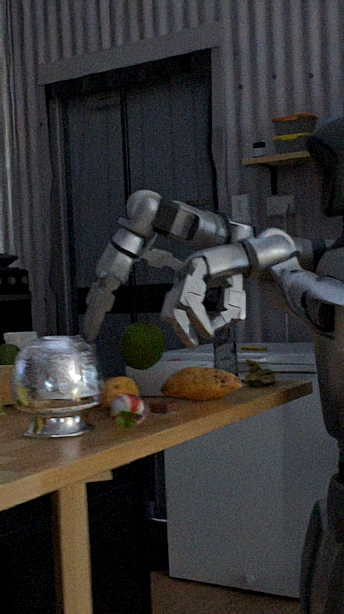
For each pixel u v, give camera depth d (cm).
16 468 77.3
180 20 344.5
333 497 123.1
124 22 359.8
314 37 313.6
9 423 105.4
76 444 88.1
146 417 104.4
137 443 89.1
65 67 374.2
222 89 334.3
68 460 79.8
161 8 348.2
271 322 329.3
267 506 275.2
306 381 133.9
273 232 103.3
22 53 390.7
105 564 141.0
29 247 394.9
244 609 268.2
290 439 269.5
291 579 272.0
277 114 322.6
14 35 391.3
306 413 266.0
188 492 291.2
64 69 374.3
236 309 99.9
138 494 150.4
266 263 101.3
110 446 85.9
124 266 119.9
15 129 392.2
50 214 384.8
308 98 316.1
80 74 368.5
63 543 97.6
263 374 131.2
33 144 389.2
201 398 116.0
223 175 336.1
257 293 332.9
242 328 337.3
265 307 329.9
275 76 321.9
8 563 118.8
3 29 389.7
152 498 166.2
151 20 352.2
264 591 277.5
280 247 102.1
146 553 150.7
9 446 89.0
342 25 307.9
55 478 76.8
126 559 146.6
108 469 84.3
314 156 127.2
